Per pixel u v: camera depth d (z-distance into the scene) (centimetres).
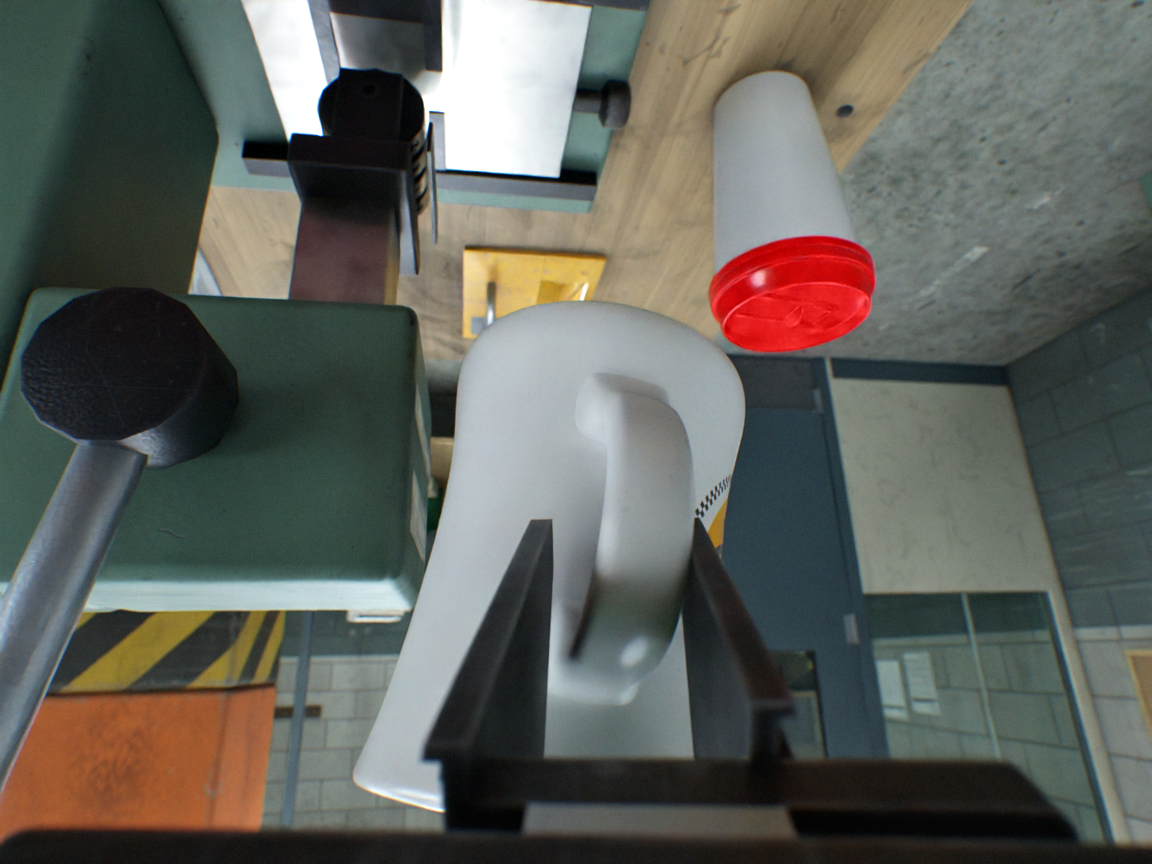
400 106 29.7
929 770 6.2
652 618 10.8
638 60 38.4
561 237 54.6
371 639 516.5
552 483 15.4
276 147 39.7
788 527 260.1
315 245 28.8
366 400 22.6
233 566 20.2
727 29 36.6
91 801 131.4
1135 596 240.1
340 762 484.7
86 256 25.7
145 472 20.7
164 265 32.1
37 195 23.4
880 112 42.5
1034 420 285.5
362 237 29.3
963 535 271.0
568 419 16.0
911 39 37.4
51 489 20.1
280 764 478.3
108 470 16.5
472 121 37.2
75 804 130.8
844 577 256.7
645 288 62.5
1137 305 242.7
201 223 36.3
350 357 23.1
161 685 140.1
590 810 5.7
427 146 29.5
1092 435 258.5
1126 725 242.1
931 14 36.0
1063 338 272.6
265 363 22.5
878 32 37.0
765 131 37.2
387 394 22.8
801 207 34.6
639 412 12.9
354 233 29.3
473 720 6.2
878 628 389.5
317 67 33.5
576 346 16.6
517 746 8.4
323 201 29.6
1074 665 259.2
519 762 6.5
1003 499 279.8
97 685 138.1
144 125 29.8
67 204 24.4
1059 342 274.4
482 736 6.3
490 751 6.7
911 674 358.9
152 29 30.3
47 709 135.4
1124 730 242.8
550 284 60.8
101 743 134.8
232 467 21.2
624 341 16.6
